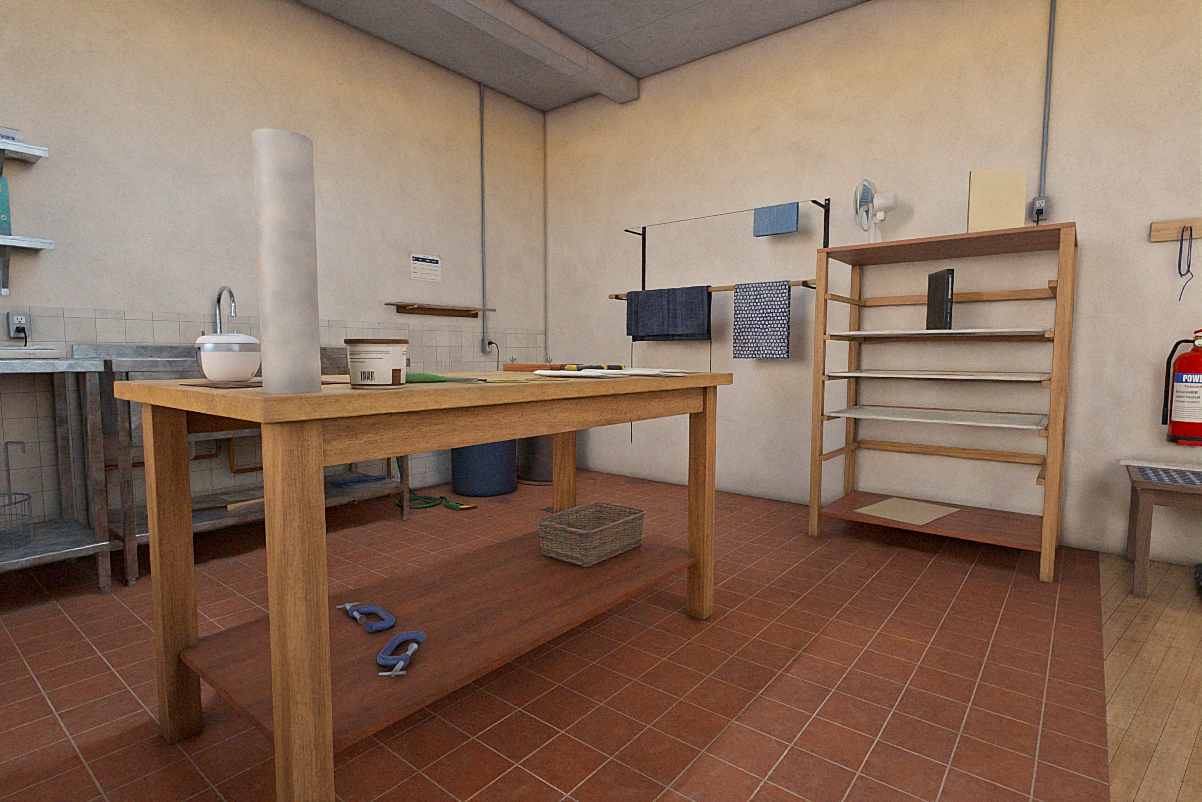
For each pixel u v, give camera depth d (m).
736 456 4.003
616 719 1.538
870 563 2.687
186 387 1.155
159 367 2.425
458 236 4.281
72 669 1.777
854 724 1.520
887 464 3.421
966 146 3.093
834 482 3.612
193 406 1.088
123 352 2.820
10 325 2.499
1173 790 1.296
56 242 2.632
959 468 3.199
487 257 4.494
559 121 4.788
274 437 0.979
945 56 3.127
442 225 4.172
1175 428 2.563
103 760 1.382
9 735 1.472
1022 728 1.506
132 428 2.371
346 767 1.358
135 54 2.812
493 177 4.500
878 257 3.109
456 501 3.792
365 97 3.692
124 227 2.812
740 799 1.263
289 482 0.983
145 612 2.166
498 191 4.544
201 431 1.479
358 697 1.247
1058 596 2.327
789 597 2.309
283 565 0.987
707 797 1.269
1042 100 2.890
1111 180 2.753
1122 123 2.718
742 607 2.217
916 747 1.432
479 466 3.889
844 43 3.429
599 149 4.557
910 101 3.239
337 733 1.129
